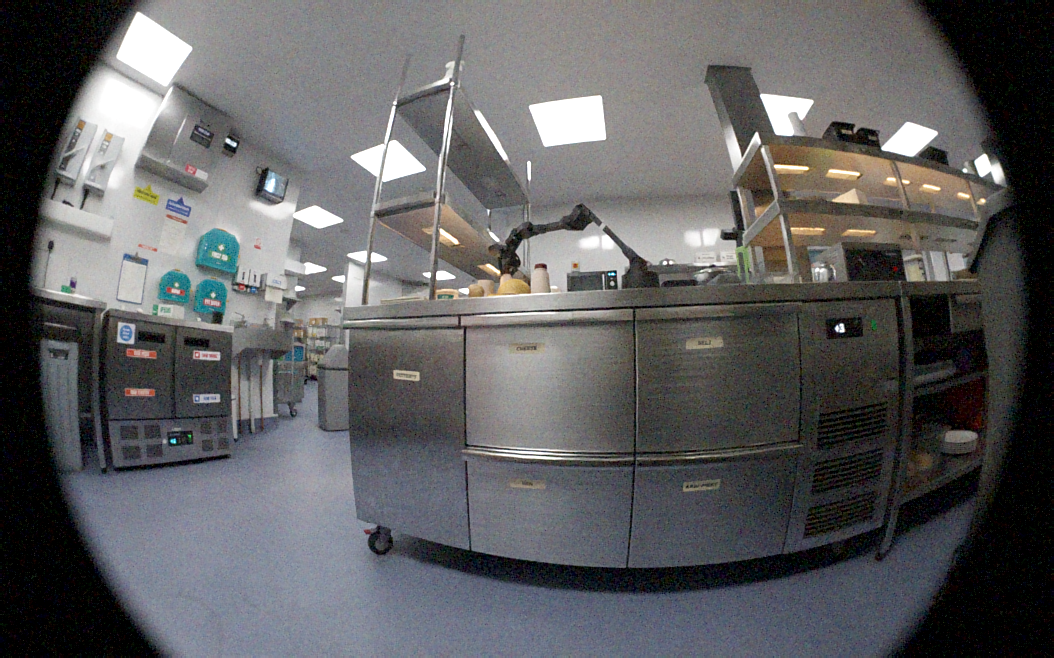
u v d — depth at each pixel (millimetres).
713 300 733
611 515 752
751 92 1552
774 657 347
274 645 374
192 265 1741
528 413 846
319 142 2394
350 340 1033
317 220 4020
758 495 655
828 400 634
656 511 723
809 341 672
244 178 2165
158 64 882
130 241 1172
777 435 666
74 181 589
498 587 820
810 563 634
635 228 3699
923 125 1244
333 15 1207
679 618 598
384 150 1157
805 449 635
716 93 1670
